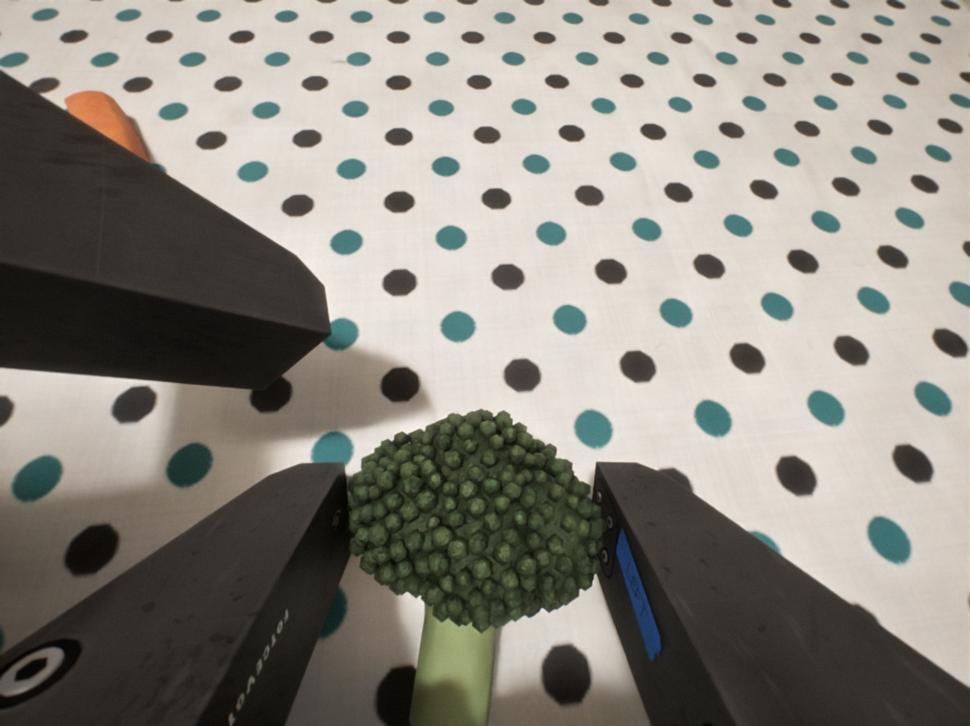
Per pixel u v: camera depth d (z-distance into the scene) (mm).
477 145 187
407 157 181
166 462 119
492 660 89
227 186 168
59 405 125
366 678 100
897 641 55
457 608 70
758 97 215
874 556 118
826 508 123
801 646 54
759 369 143
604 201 175
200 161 173
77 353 57
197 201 61
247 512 77
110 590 60
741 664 52
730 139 198
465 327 144
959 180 194
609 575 86
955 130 211
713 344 147
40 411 124
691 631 56
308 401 129
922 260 170
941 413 139
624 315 150
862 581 115
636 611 72
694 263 163
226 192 166
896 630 110
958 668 107
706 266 163
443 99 200
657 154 191
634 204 176
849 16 259
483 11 238
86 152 52
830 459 130
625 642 78
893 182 191
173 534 111
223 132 182
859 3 268
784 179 188
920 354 150
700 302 155
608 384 138
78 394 127
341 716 96
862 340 151
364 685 99
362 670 100
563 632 106
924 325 155
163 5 224
